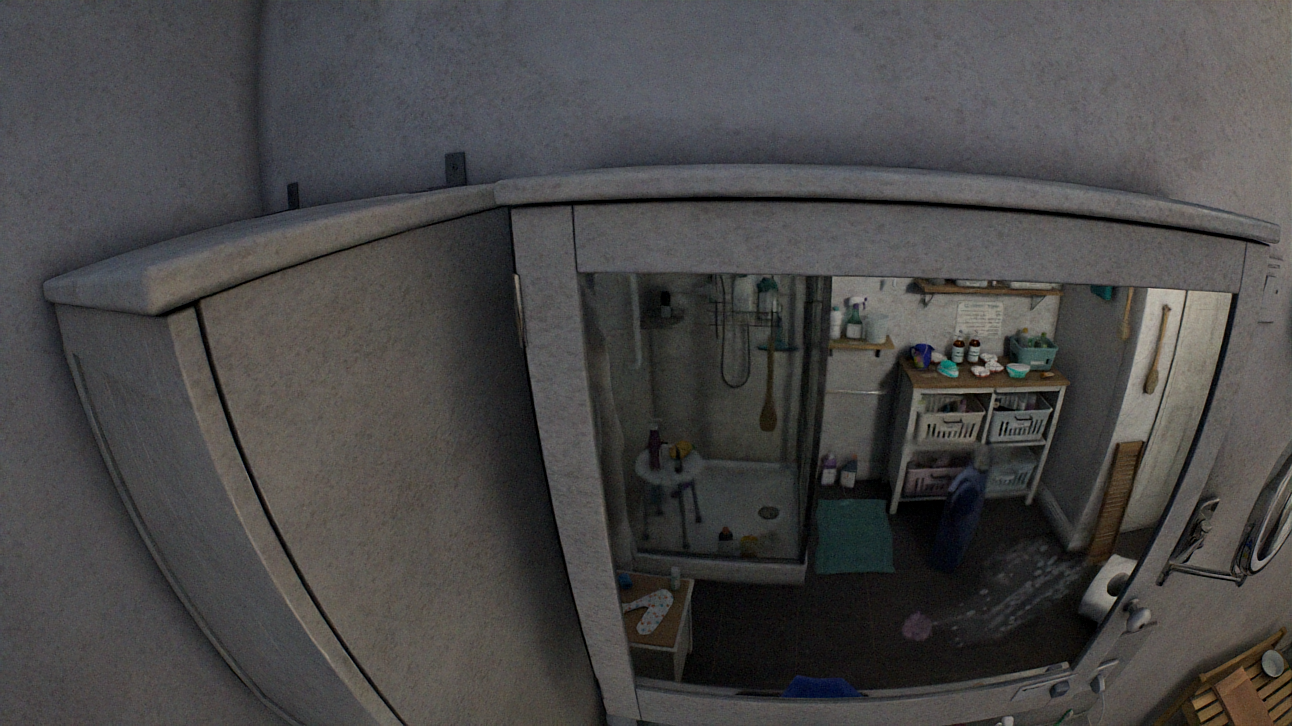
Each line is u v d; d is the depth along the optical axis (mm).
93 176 266
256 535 181
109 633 206
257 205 541
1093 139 360
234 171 491
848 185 262
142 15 274
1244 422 383
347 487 256
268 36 476
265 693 371
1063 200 238
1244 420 382
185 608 342
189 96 388
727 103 422
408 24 445
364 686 230
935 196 255
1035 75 357
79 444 245
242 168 504
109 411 226
